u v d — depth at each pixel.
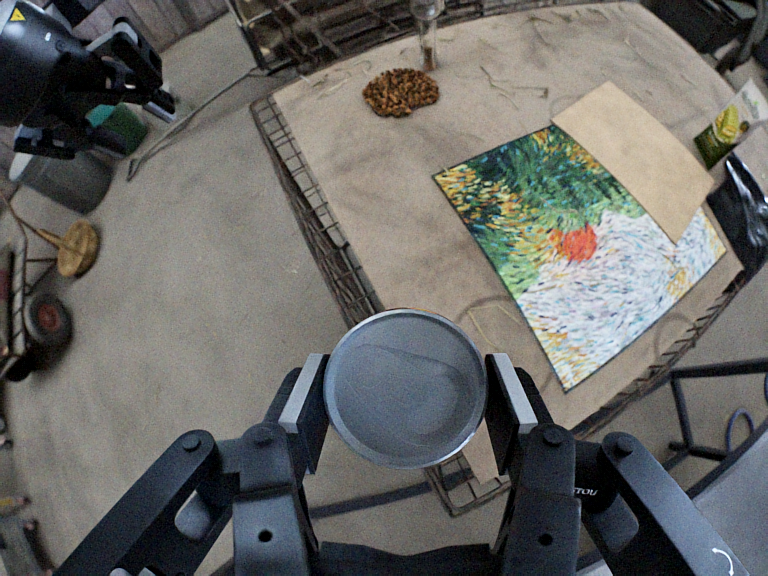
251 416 1.153
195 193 1.443
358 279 1.212
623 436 0.064
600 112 0.435
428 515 1.006
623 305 0.364
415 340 0.103
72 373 1.286
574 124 0.433
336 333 1.201
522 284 0.385
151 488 0.053
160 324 1.289
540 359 0.362
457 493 1.017
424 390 0.101
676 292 0.357
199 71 1.742
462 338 0.100
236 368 1.205
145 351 1.265
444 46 0.506
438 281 0.397
